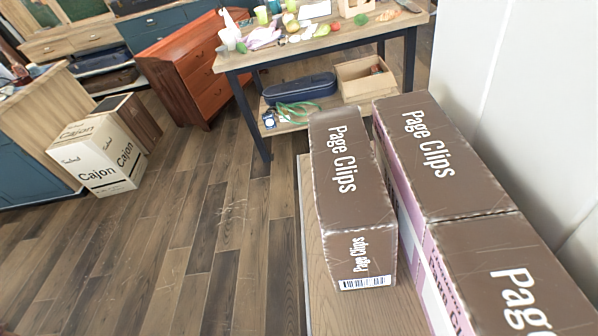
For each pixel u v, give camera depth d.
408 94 0.298
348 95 1.826
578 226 0.174
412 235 0.230
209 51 2.355
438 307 0.195
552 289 0.145
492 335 0.137
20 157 1.840
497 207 0.184
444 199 0.198
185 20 3.005
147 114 2.486
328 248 0.213
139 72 3.854
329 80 2.057
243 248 1.560
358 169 0.237
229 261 1.520
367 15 1.531
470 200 0.192
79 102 2.300
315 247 0.313
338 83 2.093
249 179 1.956
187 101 2.329
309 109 2.048
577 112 0.156
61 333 1.437
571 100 0.158
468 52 0.252
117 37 3.095
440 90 0.325
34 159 1.868
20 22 3.185
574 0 0.145
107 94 3.641
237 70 1.564
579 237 0.171
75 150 1.864
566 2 0.150
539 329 0.135
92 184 2.079
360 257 0.221
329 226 0.205
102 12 3.347
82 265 1.733
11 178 1.970
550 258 0.156
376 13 1.522
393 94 1.947
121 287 1.555
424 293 0.229
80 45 3.137
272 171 1.962
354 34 1.407
